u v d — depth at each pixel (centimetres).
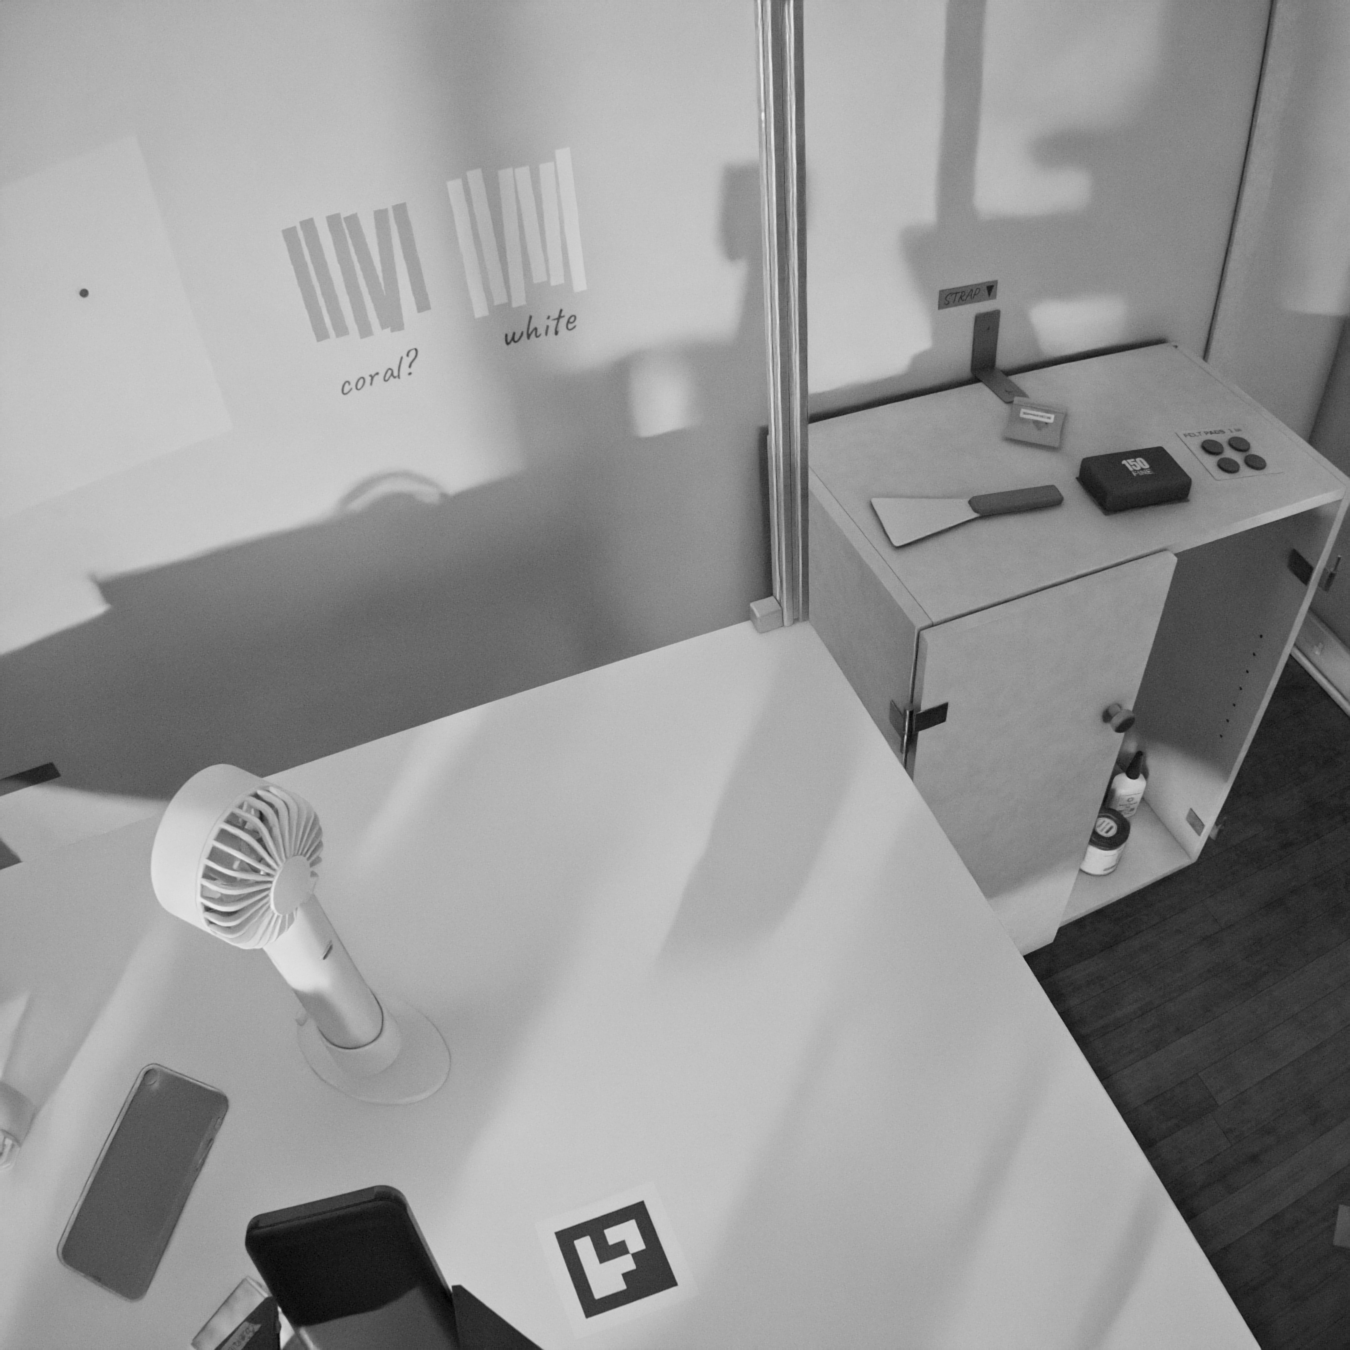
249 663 107.0
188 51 64.4
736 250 98.1
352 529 101.9
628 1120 55.8
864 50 87.5
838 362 112.4
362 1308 36.7
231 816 44.5
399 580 108.6
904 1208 52.2
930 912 64.1
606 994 60.9
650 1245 51.2
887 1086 56.9
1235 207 117.3
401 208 81.8
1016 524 101.7
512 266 90.0
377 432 95.8
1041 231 109.9
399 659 115.7
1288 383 157.4
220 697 108.1
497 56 75.8
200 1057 57.7
